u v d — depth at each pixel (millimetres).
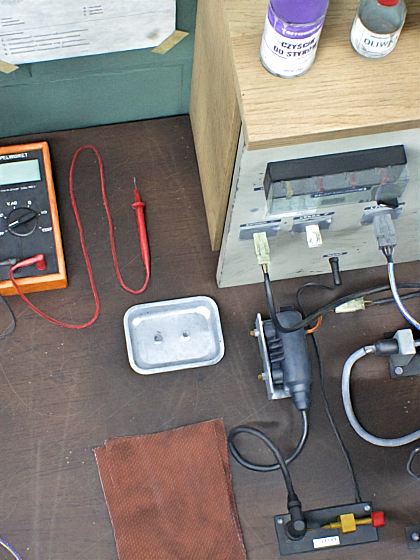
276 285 1834
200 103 1722
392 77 1348
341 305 1819
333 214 1610
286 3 1216
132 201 1858
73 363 1794
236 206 1531
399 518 1756
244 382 1796
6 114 1821
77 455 1761
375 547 1745
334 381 1801
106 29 1627
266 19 1283
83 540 1732
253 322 1818
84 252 1832
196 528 1733
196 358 1801
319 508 1755
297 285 1835
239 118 1426
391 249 1624
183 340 1807
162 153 1878
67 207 1852
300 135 1329
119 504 1739
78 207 1852
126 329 1790
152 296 1823
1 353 1793
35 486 1748
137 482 1746
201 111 1723
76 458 1760
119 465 1754
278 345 1766
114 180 1865
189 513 1738
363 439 1782
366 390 1800
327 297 1832
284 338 1767
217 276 1813
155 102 1858
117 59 1717
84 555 1728
